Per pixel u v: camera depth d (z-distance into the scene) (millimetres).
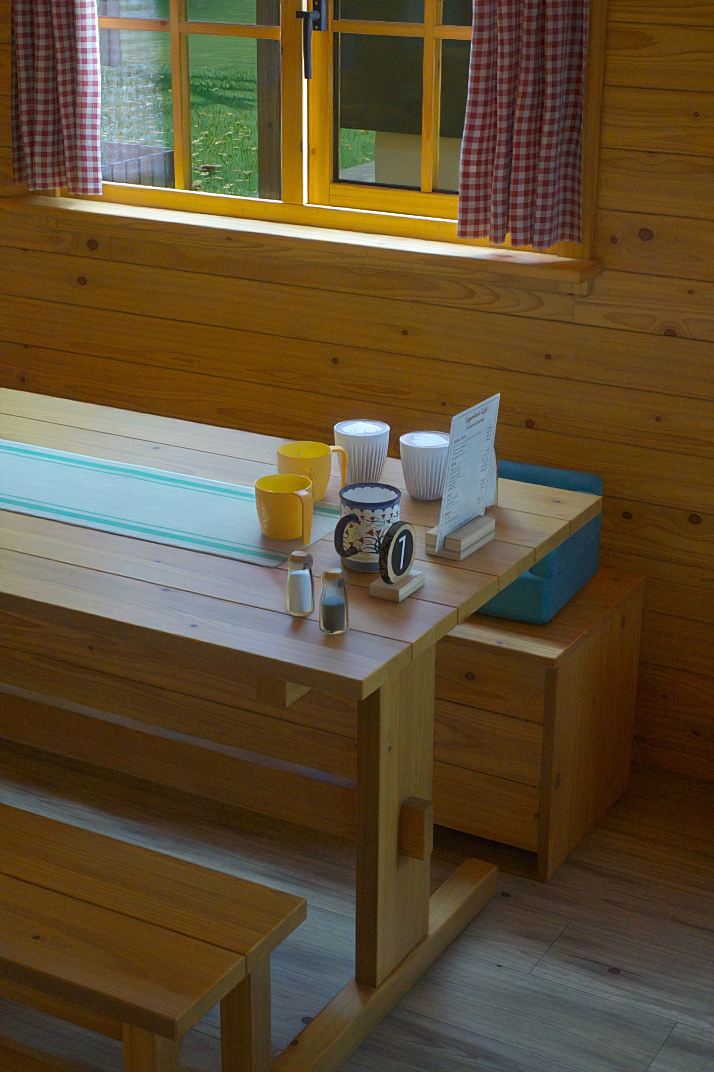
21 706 3086
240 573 2557
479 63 3222
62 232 3923
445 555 2615
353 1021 2712
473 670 3134
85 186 3728
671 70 3152
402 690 2672
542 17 3188
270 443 3123
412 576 2497
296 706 3355
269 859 3257
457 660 3144
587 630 3128
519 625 3138
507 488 2910
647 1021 2815
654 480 3411
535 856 3274
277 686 2347
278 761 2871
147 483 2915
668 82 3161
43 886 2336
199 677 3451
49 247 3954
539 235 3242
